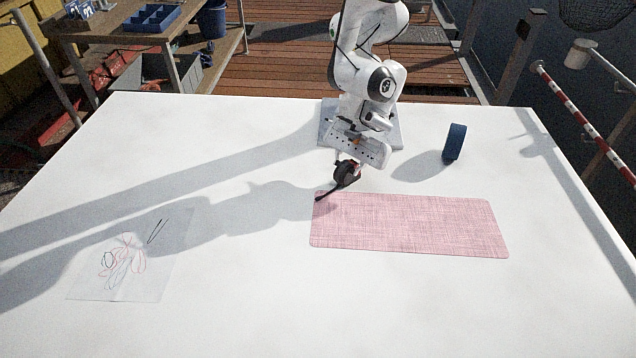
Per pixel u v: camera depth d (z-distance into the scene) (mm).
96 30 1840
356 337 731
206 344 720
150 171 1098
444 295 799
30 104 2807
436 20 4153
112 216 966
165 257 870
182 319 758
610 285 819
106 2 2096
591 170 1669
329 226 940
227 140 1212
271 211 980
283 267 851
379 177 1080
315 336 732
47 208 986
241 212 977
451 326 748
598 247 895
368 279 828
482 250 886
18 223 947
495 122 1294
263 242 904
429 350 713
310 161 1134
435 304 784
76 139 1214
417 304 783
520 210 984
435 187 1049
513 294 801
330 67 932
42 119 2587
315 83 3064
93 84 3093
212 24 3013
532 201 1009
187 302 786
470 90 3039
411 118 1311
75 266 852
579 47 1659
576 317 763
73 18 1826
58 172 1093
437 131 1253
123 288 809
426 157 1149
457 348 716
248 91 2964
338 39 898
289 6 4497
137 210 981
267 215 969
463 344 721
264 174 1089
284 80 3102
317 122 1291
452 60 3393
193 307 777
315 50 3550
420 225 943
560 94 1824
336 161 1026
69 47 1898
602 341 727
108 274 836
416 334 736
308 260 865
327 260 865
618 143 1552
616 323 754
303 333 737
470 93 3003
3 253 878
